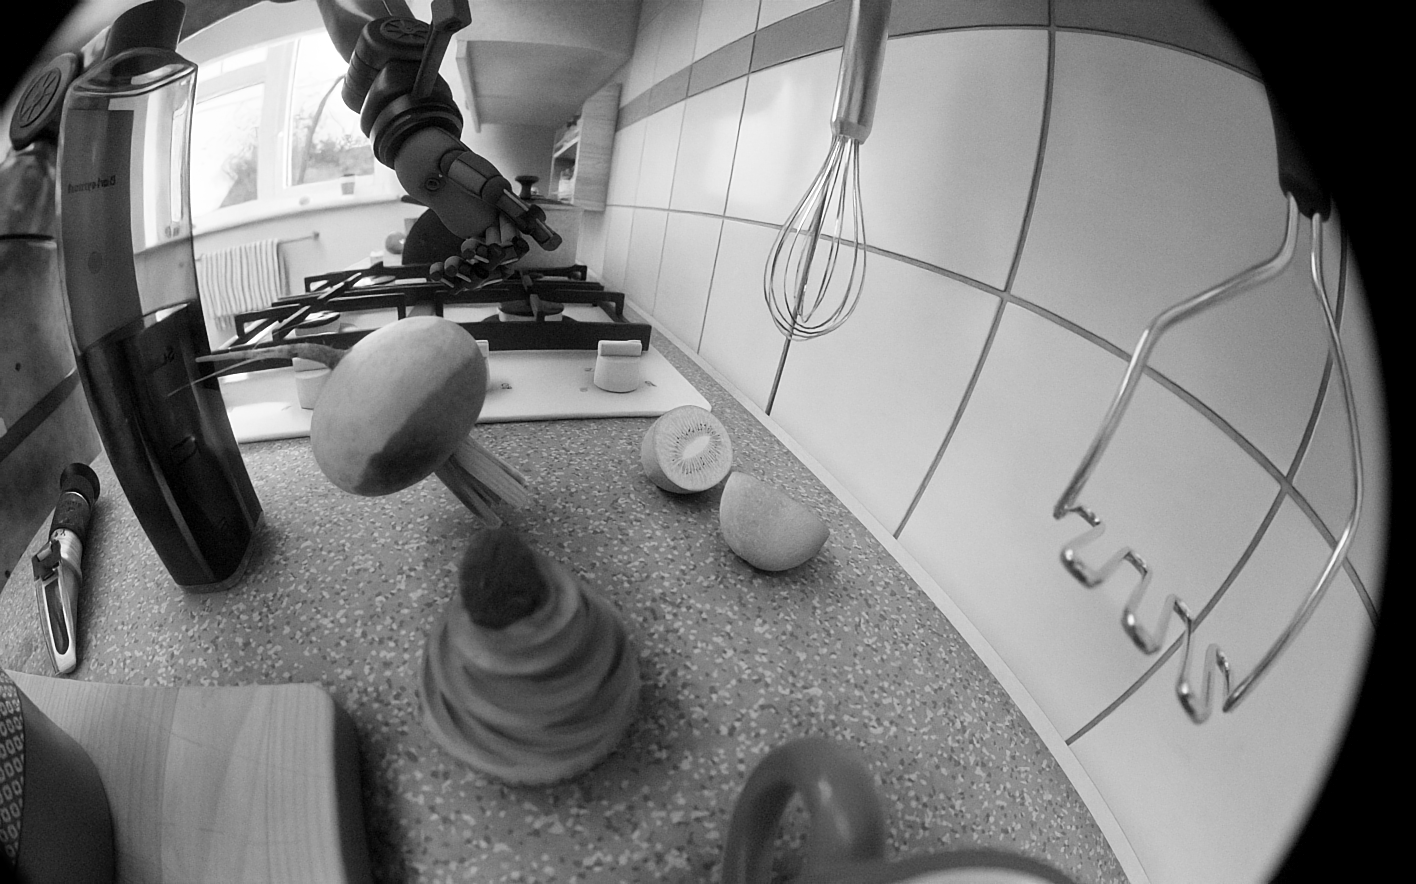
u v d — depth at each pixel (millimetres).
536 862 91
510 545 90
